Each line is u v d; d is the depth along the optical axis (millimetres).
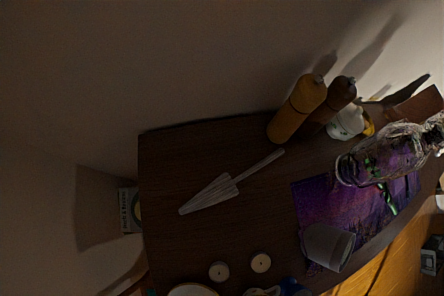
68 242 288
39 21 57
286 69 233
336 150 317
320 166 303
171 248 244
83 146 330
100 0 79
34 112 153
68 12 71
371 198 273
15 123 142
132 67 172
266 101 323
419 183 277
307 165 304
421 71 206
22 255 118
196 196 268
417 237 811
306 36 168
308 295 168
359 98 362
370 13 110
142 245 764
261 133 327
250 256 243
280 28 157
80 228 365
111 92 200
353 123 250
